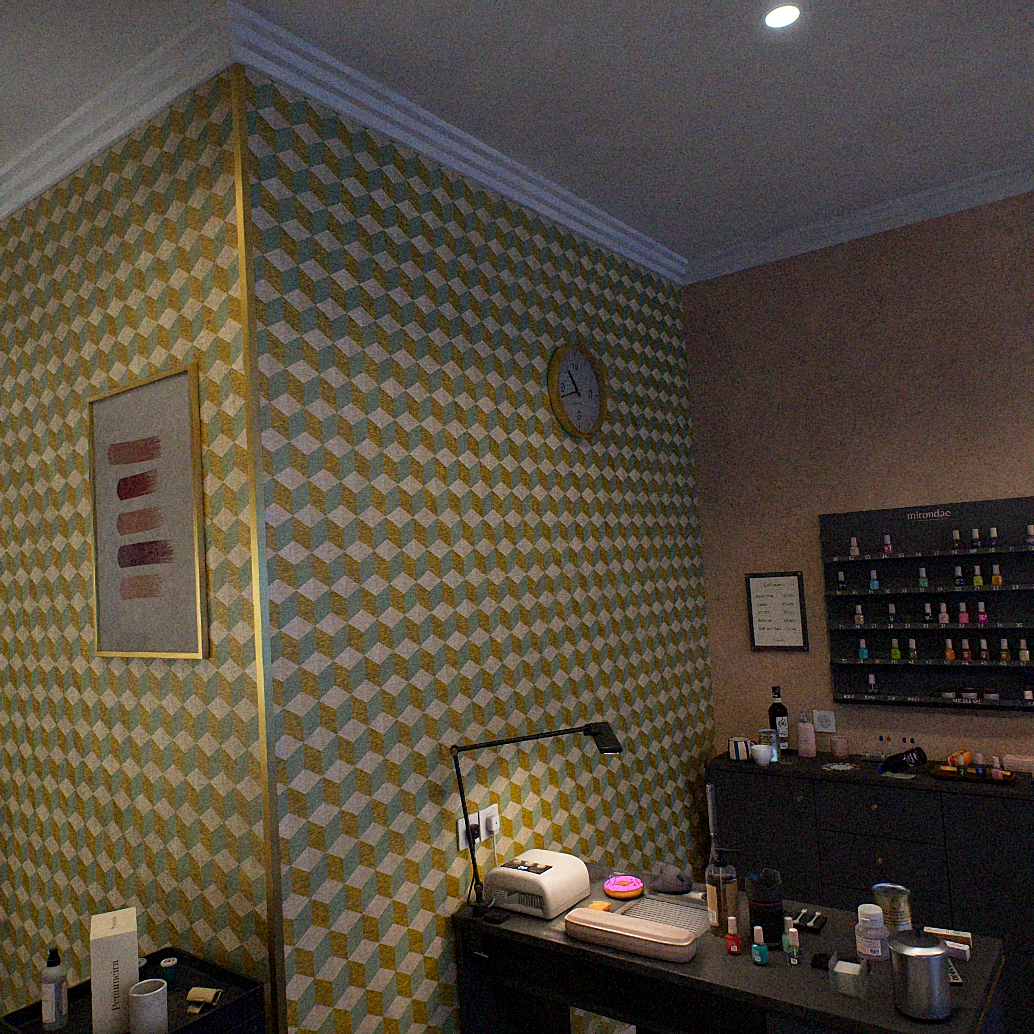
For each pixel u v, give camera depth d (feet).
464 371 8.278
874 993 5.665
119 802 7.315
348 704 6.746
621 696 10.079
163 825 6.899
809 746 10.876
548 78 7.396
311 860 6.330
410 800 7.191
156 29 6.423
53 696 8.062
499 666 8.302
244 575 6.290
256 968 6.143
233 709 6.350
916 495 10.490
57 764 7.996
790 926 6.307
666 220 10.669
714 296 12.128
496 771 8.124
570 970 7.022
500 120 8.039
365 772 6.824
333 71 6.974
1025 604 9.732
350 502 6.953
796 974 5.984
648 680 10.632
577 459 9.771
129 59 6.764
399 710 7.183
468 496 8.157
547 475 9.257
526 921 7.167
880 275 10.778
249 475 6.262
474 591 8.103
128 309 7.332
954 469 10.239
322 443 6.772
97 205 7.679
